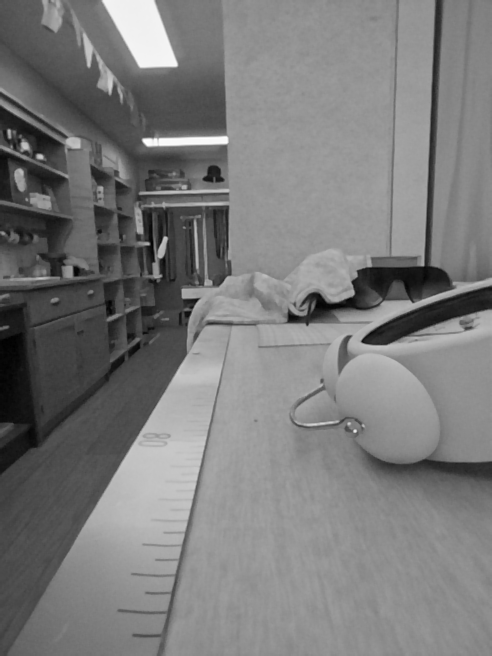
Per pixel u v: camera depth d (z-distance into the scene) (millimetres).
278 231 1003
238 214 996
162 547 104
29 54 2962
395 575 96
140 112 3798
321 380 195
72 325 2744
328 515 118
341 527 113
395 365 129
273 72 943
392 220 998
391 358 136
